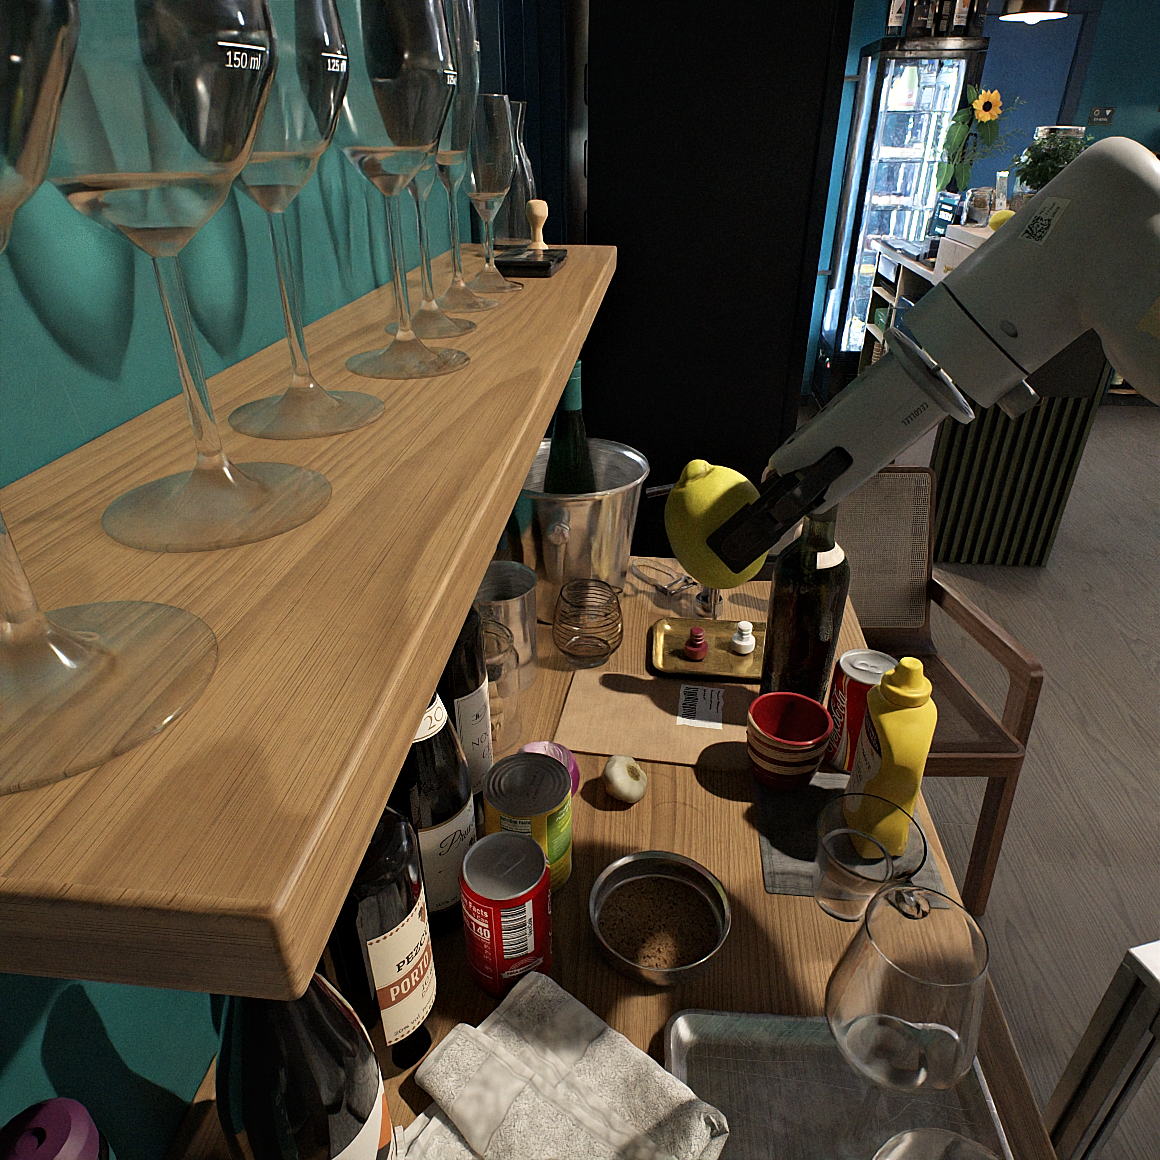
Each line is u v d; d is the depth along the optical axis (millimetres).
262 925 149
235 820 167
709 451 2270
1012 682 1554
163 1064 458
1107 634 2712
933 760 1504
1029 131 4604
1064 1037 1506
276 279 542
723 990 625
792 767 774
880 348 3930
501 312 631
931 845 753
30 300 333
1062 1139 780
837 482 485
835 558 793
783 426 2215
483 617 890
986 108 3662
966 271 445
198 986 161
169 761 183
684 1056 578
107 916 152
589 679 970
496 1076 544
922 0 3609
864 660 817
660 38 1809
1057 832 1946
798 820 778
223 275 477
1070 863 1863
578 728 891
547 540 1002
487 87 1911
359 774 186
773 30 1781
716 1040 588
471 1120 524
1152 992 660
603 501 975
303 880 158
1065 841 1921
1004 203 3520
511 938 578
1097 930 1707
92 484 325
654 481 2331
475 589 298
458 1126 528
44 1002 362
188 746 187
